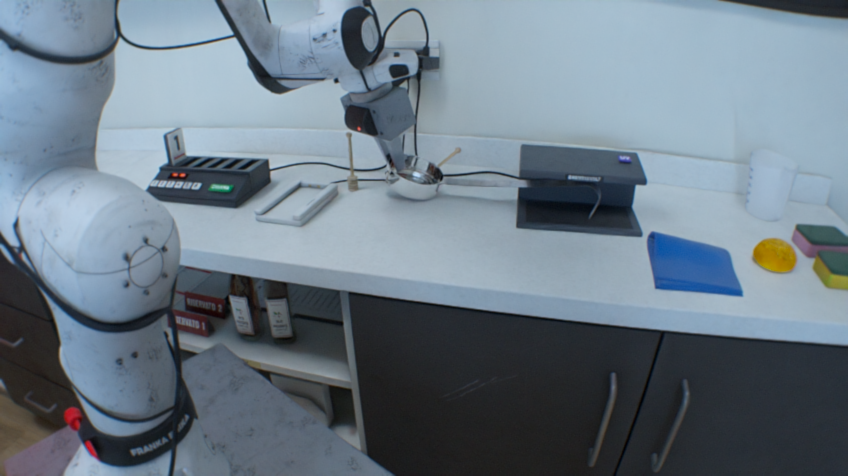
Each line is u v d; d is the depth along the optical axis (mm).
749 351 587
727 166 893
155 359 424
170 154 963
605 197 836
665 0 820
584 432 722
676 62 867
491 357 702
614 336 634
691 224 792
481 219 825
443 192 928
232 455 573
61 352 388
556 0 882
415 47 988
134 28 1141
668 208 850
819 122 817
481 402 746
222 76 1140
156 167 1128
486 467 813
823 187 840
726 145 904
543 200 863
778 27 769
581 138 990
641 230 756
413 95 1045
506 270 685
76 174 337
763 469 668
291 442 596
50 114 309
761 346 579
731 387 619
